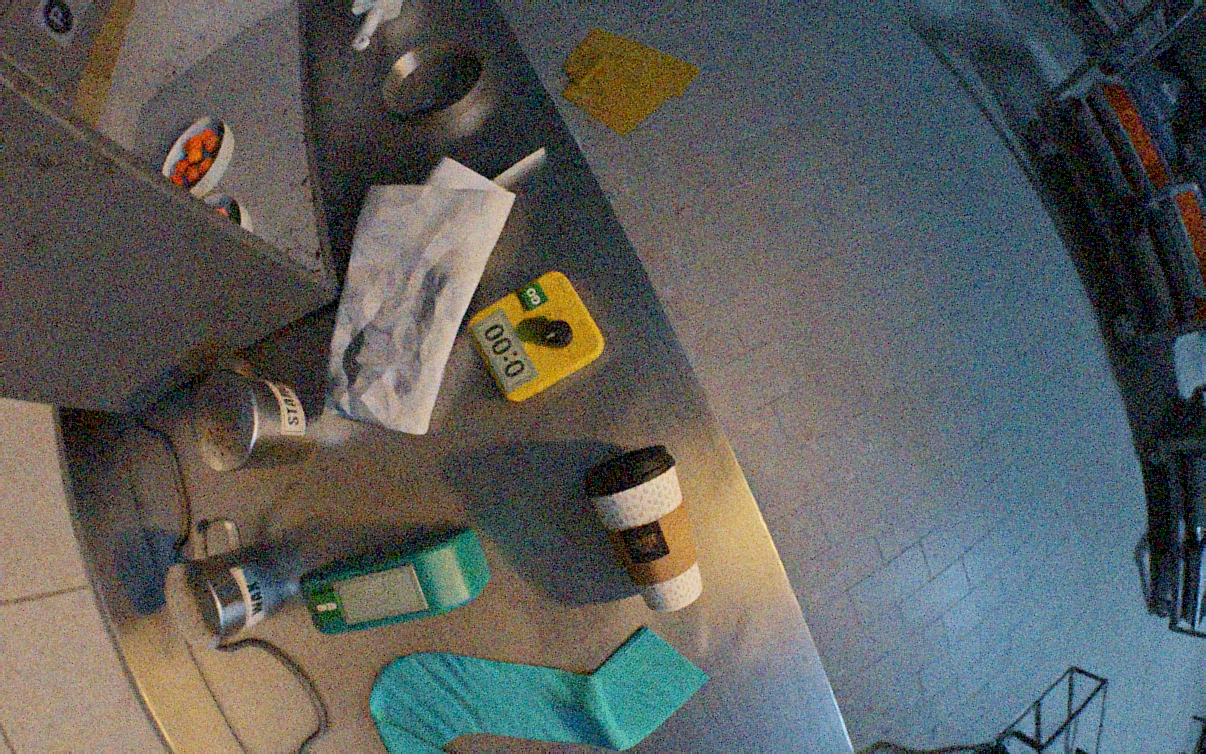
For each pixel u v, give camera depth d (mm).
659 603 301
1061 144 1219
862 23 1473
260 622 308
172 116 388
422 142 395
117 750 170
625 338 368
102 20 100
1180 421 1051
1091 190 1166
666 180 1352
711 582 342
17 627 137
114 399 299
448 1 424
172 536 343
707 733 322
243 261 253
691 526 348
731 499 351
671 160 1362
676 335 369
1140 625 1077
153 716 231
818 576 1189
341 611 265
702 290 1303
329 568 287
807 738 318
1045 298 1304
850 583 1184
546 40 1438
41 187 102
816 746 316
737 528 347
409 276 355
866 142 1379
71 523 254
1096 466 1209
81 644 202
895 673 1134
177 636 319
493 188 370
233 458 266
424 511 350
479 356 367
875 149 1376
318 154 396
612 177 1353
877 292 1303
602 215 383
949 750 1070
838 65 1430
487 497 352
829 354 1277
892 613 1166
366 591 268
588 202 384
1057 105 1225
